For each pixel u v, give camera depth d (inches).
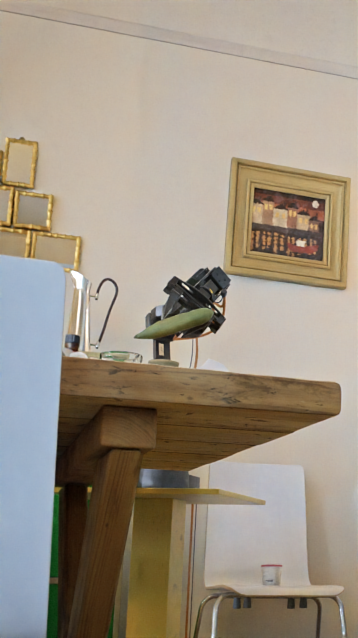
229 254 134.23
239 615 126.33
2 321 38.76
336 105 146.88
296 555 124.05
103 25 135.86
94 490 50.13
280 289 137.63
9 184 126.45
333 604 131.02
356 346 139.95
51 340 39.61
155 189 134.15
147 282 131.08
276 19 146.27
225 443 60.97
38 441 39.16
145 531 87.91
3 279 38.81
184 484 89.97
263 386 46.79
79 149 131.51
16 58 130.99
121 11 137.74
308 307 138.57
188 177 136.20
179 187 135.44
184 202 135.25
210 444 61.68
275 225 138.92
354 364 139.27
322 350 137.98
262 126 141.83
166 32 138.52
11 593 38.34
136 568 87.28
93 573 49.73
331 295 140.21
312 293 139.23
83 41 134.83
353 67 148.13
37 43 132.45
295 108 144.33
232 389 46.16
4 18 131.53
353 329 140.33
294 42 146.55
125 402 45.02
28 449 38.97
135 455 46.17
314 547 131.71
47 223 127.14
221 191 137.52
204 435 57.03
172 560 87.72
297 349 136.69
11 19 131.84
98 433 46.09
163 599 86.28
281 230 139.09
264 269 136.01
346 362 138.90
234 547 121.47
